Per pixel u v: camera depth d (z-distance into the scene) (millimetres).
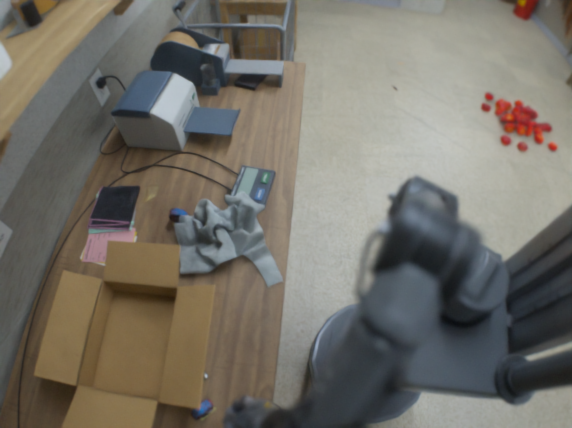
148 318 737
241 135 1058
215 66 1123
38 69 430
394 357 249
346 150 2230
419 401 1385
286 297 1686
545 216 1934
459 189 2054
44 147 779
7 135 415
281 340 1567
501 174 2130
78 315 653
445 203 403
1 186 641
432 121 2409
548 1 3376
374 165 2158
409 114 2446
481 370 470
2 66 424
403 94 2584
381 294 266
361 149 2236
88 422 526
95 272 802
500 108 2424
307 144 2259
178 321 658
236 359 694
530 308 458
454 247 255
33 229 765
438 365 480
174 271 717
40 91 728
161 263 721
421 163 2172
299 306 1660
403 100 2540
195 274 803
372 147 2247
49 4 563
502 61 3006
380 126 2364
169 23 1447
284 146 1029
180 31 1107
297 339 1569
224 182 955
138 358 686
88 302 676
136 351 694
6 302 667
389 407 1176
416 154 2216
